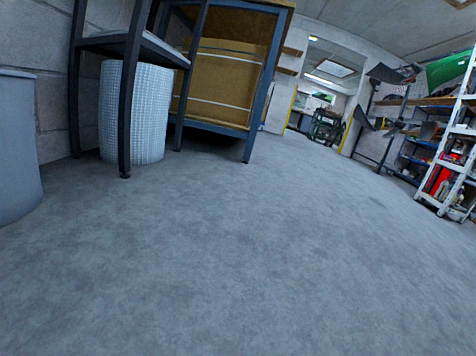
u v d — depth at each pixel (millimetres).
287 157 1319
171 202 425
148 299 185
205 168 703
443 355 118
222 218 422
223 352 146
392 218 665
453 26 948
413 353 132
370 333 175
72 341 97
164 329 155
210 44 829
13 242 148
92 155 534
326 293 257
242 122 987
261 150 1314
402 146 2726
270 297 240
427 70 1189
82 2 268
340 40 2293
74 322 114
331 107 6732
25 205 197
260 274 284
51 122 364
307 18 2234
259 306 221
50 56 284
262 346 160
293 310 220
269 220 461
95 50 397
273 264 313
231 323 187
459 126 829
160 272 235
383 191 1160
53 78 321
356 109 2660
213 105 969
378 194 1023
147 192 434
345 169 1577
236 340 164
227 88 922
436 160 1027
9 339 66
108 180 424
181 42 966
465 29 879
